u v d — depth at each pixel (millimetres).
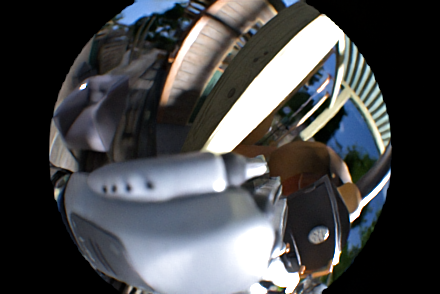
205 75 995
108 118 403
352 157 6930
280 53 67
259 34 75
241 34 572
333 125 6422
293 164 358
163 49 7588
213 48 699
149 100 1455
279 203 70
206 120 190
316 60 63
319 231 117
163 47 7310
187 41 538
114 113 486
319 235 111
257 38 81
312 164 294
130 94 1230
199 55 738
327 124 6884
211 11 252
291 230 193
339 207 98
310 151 343
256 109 151
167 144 1230
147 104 1377
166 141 1244
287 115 8093
